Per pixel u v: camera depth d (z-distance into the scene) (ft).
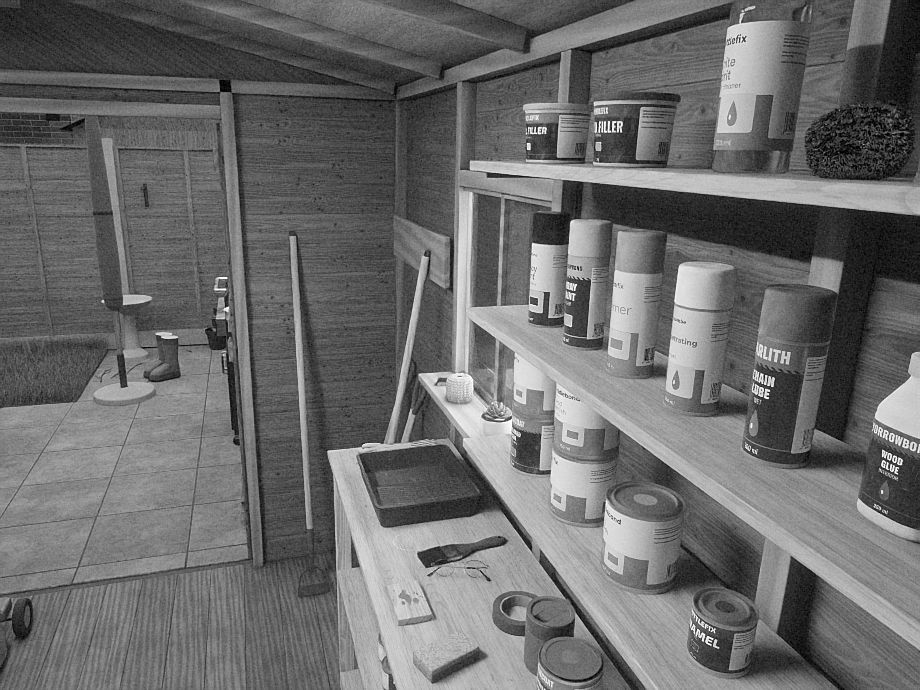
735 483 2.129
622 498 3.149
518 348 3.629
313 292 9.396
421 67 6.691
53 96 7.897
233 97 8.449
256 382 9.505
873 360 2.493
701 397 2.650
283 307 9.332
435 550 5.293
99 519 11.353
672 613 2.955
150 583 9.709
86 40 7.844
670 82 3.543
